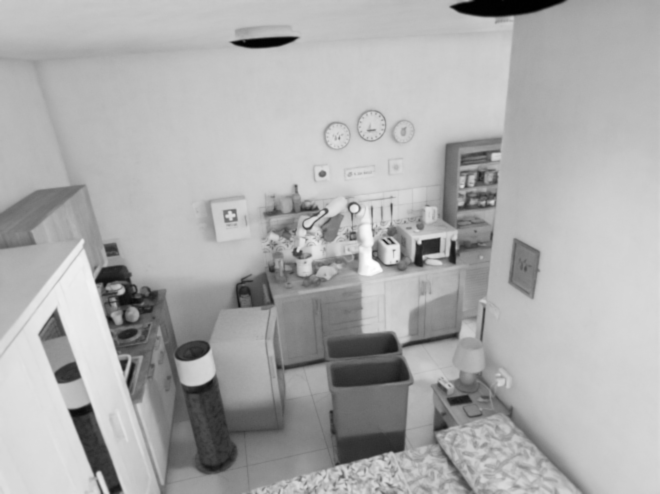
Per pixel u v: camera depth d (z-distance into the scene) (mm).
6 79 2752
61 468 1627
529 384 2484
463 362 2775
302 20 1946
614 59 1646
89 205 3009
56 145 3412
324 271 3958
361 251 3870
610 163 1734
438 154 4187
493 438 2348
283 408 3570
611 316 1841
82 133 3463
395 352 2983
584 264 1948
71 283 1965
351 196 4151
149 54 3354
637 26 1536
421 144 4111
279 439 3344
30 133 2983
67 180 3537
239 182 3884
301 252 3794
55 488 1560
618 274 1775
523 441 2326
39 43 2044
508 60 3978
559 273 2114
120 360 2951
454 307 4191
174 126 3591
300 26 2215
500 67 3987
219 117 3639
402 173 4173
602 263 1847
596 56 1722
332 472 2430
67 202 2618
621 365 1827
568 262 2043
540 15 1980
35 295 1603
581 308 2005
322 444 3271
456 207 4153
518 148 2275
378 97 3857
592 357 1981
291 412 3601
